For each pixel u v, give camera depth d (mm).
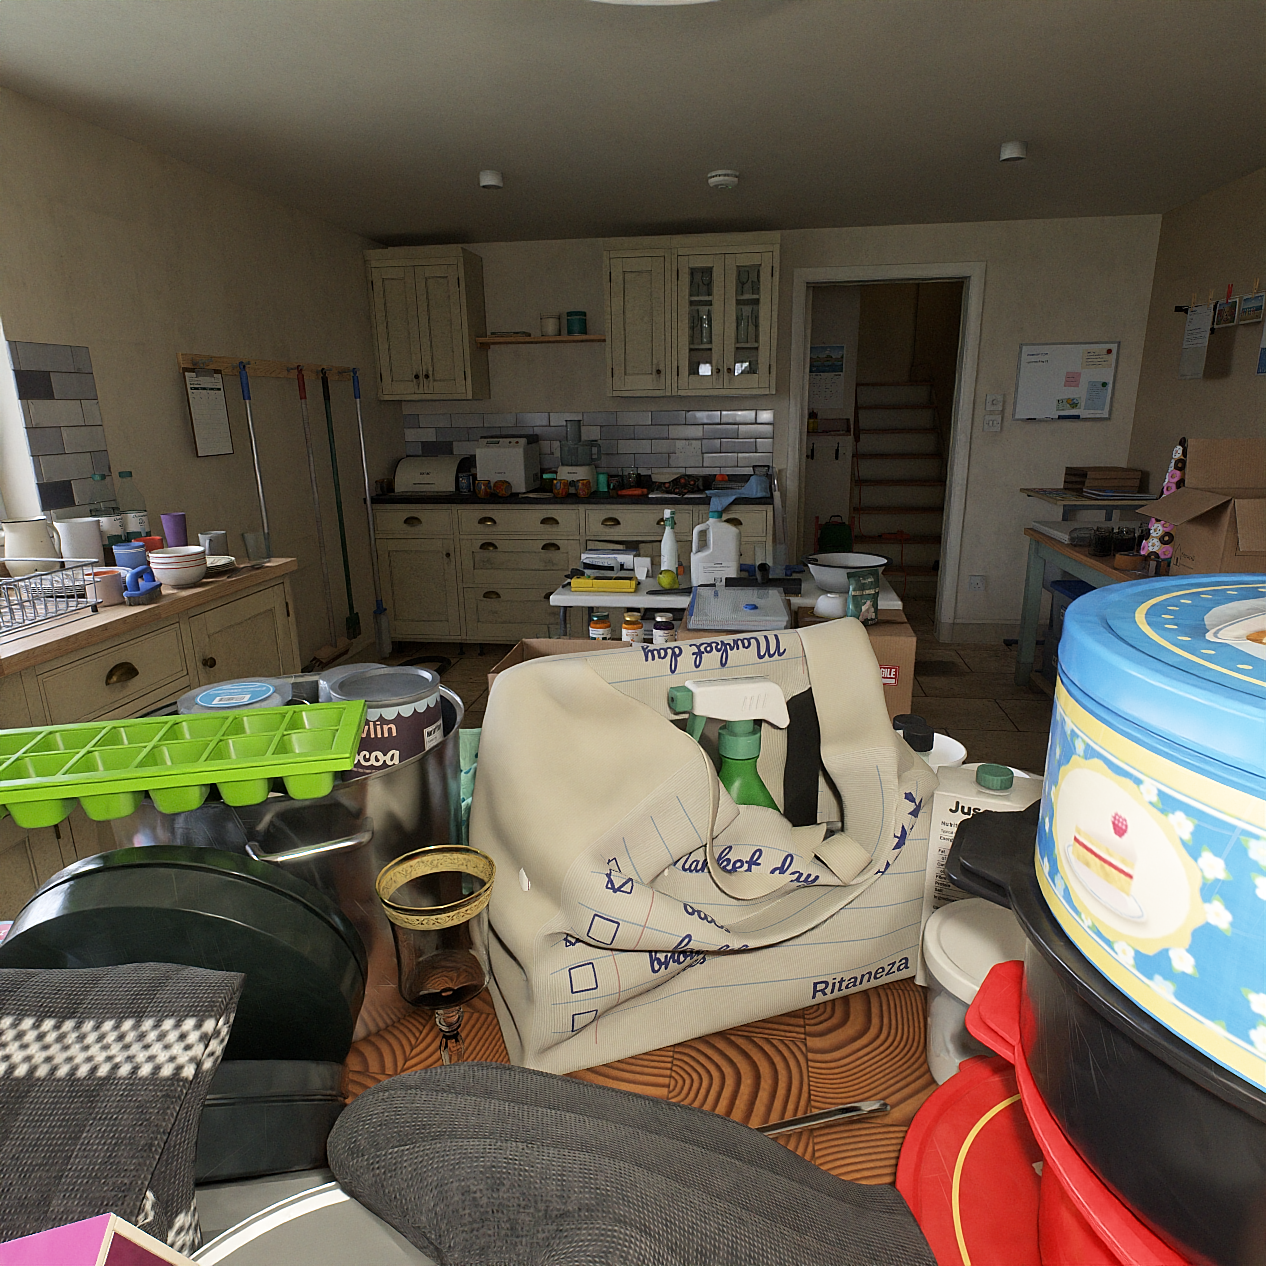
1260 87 2470
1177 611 322
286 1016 534
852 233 4389
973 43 2134
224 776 523
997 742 3464
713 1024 652
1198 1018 243
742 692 641
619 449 4854
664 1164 367
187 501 3112
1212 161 3247
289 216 3738
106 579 2070
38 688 1793
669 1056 638
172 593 2229
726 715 641
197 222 3131
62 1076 341
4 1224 304
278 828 575
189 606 2215
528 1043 601
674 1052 642
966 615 4846
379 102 2484
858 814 663
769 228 4382
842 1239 373
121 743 592
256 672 2594
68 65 2185
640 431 4810
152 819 574
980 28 2048
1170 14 1988
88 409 2632
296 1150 425
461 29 2010
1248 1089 234
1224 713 226
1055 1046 319
